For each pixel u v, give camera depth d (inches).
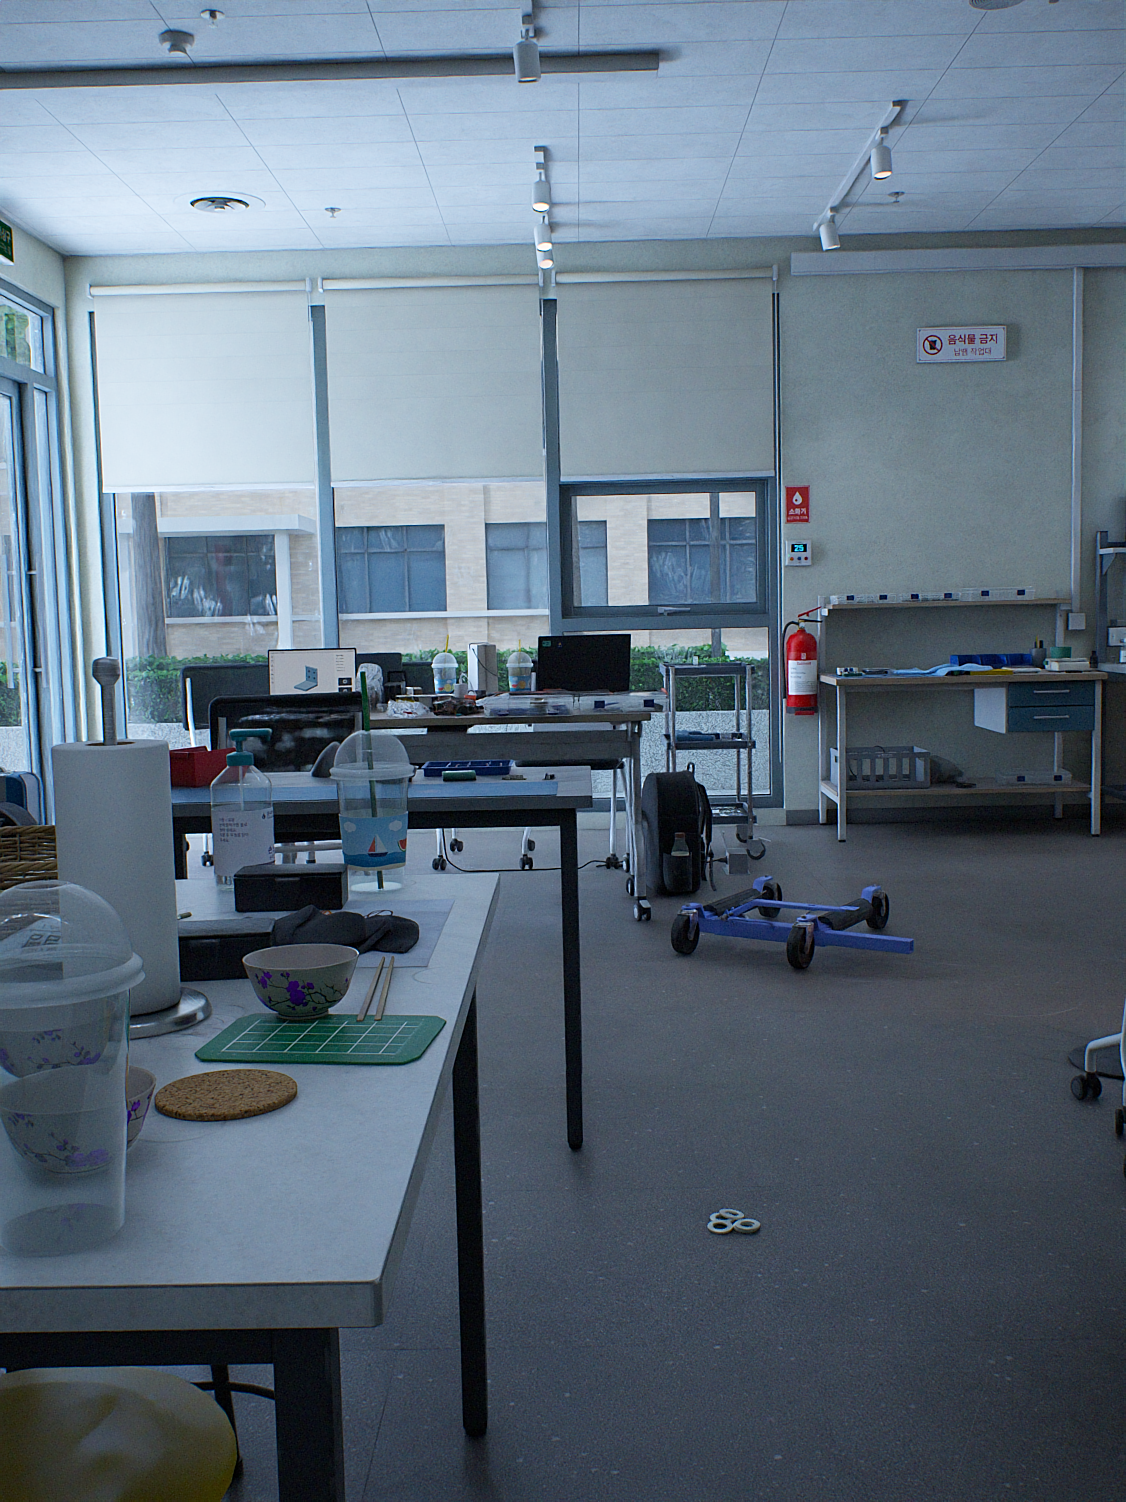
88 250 276.63
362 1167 36.80
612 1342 87.48
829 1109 126.72
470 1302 77.02
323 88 188.64
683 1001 162.34
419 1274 97.05
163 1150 38.30
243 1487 73.81
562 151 223.41
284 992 48.98
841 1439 76.80
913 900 213.88
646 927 200.12
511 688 226.95
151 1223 33.70
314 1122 40.14
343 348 281.22
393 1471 74.88
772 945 187.87
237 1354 32.32
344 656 223.35
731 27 176.88
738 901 194.00
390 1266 31.95
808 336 280.41
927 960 178.17
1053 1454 75.00
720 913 189.35
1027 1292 92.54
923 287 279.27
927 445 282.01
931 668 285.96
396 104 200.98
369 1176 36.20
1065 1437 76.49
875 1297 92.35
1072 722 264.05
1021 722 264.17
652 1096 131.16
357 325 280.83
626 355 280.56
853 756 269.91
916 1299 91.96
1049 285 278.92
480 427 282.10
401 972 56.59
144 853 49.16
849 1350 85.90
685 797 221.46
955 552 283.82
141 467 283.70
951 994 162.61
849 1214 104.94
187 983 55.67
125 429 283.06
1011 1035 146.87
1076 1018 152.24
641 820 211.19
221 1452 45.47
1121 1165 112.76
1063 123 215.76
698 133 216.44
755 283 279.13
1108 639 282.47
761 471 281.81
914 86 198.72
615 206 254.82
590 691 219.45
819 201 254.71
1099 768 264.87
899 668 286.05
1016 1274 95.03
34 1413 47.41
